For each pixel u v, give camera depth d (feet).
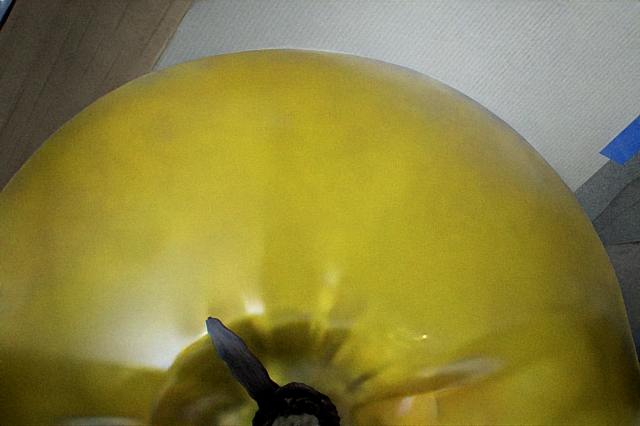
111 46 1.378
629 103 4.792
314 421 0.283
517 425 0.318
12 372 0.303
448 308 0.310
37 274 0.314
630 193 5.274
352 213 0.309
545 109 4.800
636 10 4.393
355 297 0.298
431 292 0.309
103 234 0.310
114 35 1.365
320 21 4.372
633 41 4.518
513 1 4.333
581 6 4.366
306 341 0.304
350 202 0.311
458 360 0.309
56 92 1.434
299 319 0.293
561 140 4.956
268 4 4.296
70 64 1.398
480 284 0.318
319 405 0.302
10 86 1.423
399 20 4.384
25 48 1.375
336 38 4.443
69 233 0.317
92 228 0.313
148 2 1.327
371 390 0.313
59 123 1.478
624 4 4.367
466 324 0.311
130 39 1.370
